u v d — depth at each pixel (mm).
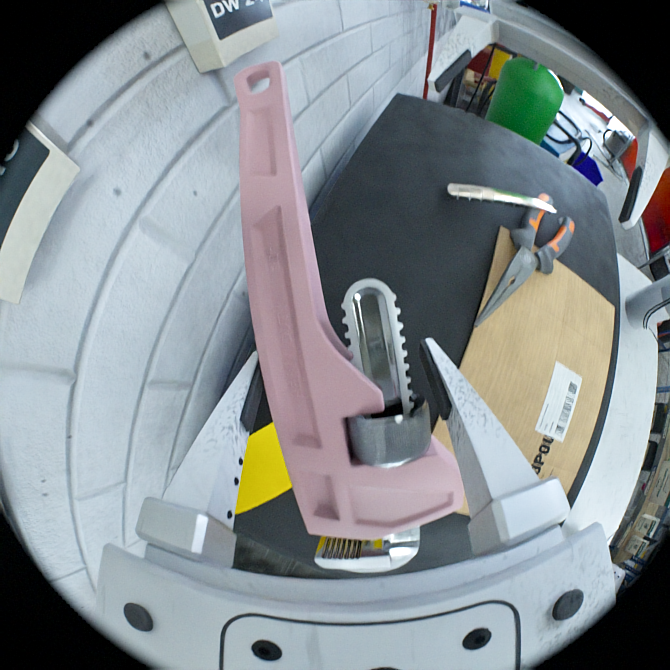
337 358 83
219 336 277
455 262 247
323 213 273
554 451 200
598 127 1429
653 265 1032
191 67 79
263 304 86
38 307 68
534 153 267
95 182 77
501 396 218
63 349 93
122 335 144
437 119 288
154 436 207
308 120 238
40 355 75
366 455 82
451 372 78
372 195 269
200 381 268
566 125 560
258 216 84
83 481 111
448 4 264
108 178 84
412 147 279
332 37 157
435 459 81
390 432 77
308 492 90
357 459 88
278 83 80
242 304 300
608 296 221
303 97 202
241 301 296
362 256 257
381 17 178
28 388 65
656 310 246
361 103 327
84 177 68
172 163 124
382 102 403
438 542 201
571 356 214
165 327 189
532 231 220
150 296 161
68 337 96
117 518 150
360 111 341
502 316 230
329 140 308
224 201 195
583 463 193
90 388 122
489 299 214
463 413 64
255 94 82
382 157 278
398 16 204
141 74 53
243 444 71
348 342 244
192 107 107
